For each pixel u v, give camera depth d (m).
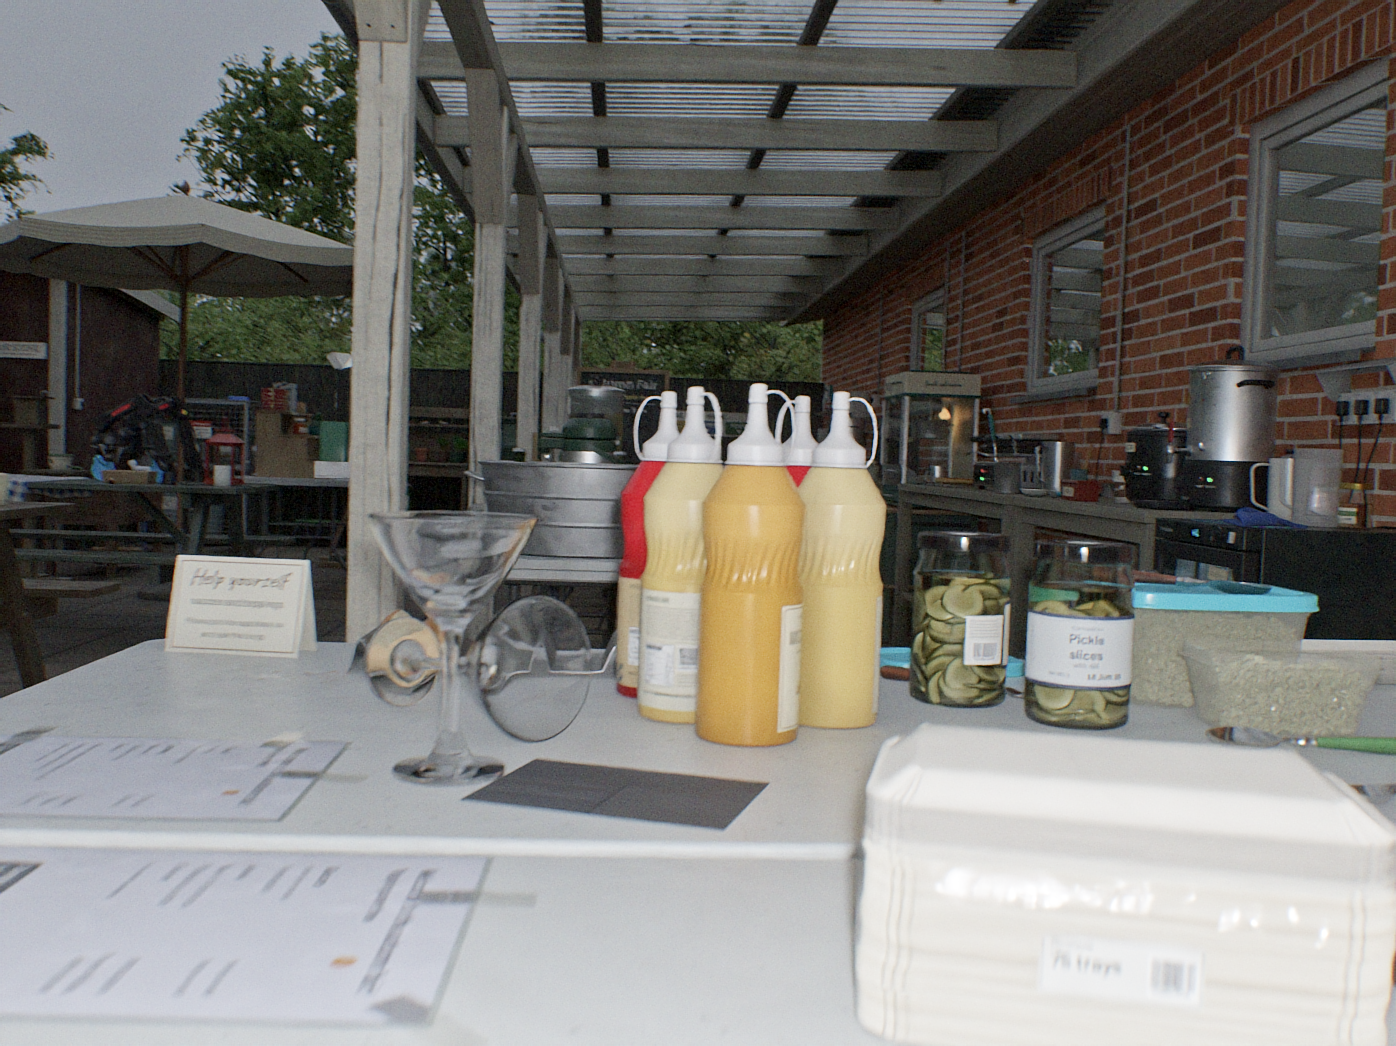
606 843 0.758
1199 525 3.162
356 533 2.497
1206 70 4.414
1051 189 6.025
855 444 1.111
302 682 1.226
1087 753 0.556
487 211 4.346
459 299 26.127
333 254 7.272
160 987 0.530
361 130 2.459
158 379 12.236
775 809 0.839
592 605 8.155
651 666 1.102
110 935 0.583
